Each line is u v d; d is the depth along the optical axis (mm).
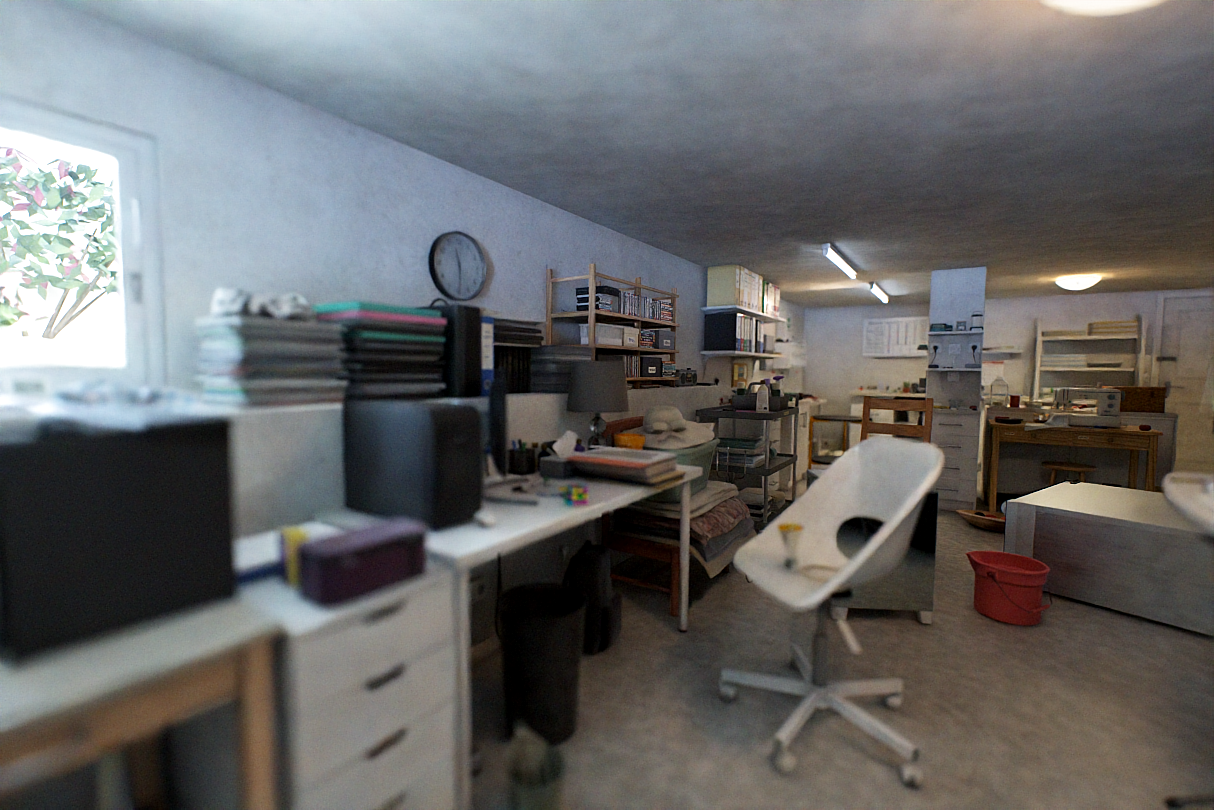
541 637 1615
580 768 1585
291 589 1115
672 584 2564
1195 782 1550
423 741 1169
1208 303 5658
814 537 1965
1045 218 3178
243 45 1534
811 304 7333
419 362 1902
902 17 1389
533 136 2118
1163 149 2190
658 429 2587
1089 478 4508
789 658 2140
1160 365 5875
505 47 1533
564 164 2404
